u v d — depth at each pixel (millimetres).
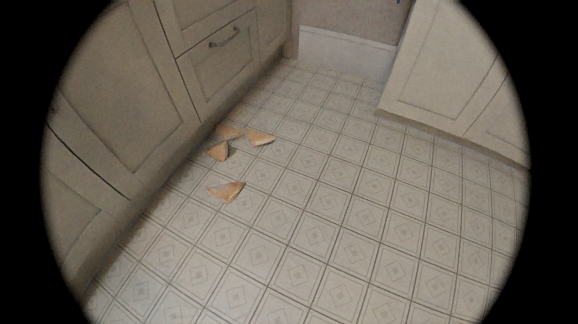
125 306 631
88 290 647
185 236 771
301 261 722
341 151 983
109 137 545
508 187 864
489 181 885
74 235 524
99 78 460
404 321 610
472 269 682
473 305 613
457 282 663
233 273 702
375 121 1091
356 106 1156
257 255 734
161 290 667
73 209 505
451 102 813
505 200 828
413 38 701
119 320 604
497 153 914
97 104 481
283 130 1060
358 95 1209
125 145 602
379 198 849
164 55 597
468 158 958
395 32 1035
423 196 851
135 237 765
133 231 778
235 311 638
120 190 629
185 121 788
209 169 935
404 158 959
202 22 670
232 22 798
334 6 1068
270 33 1094
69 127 428
